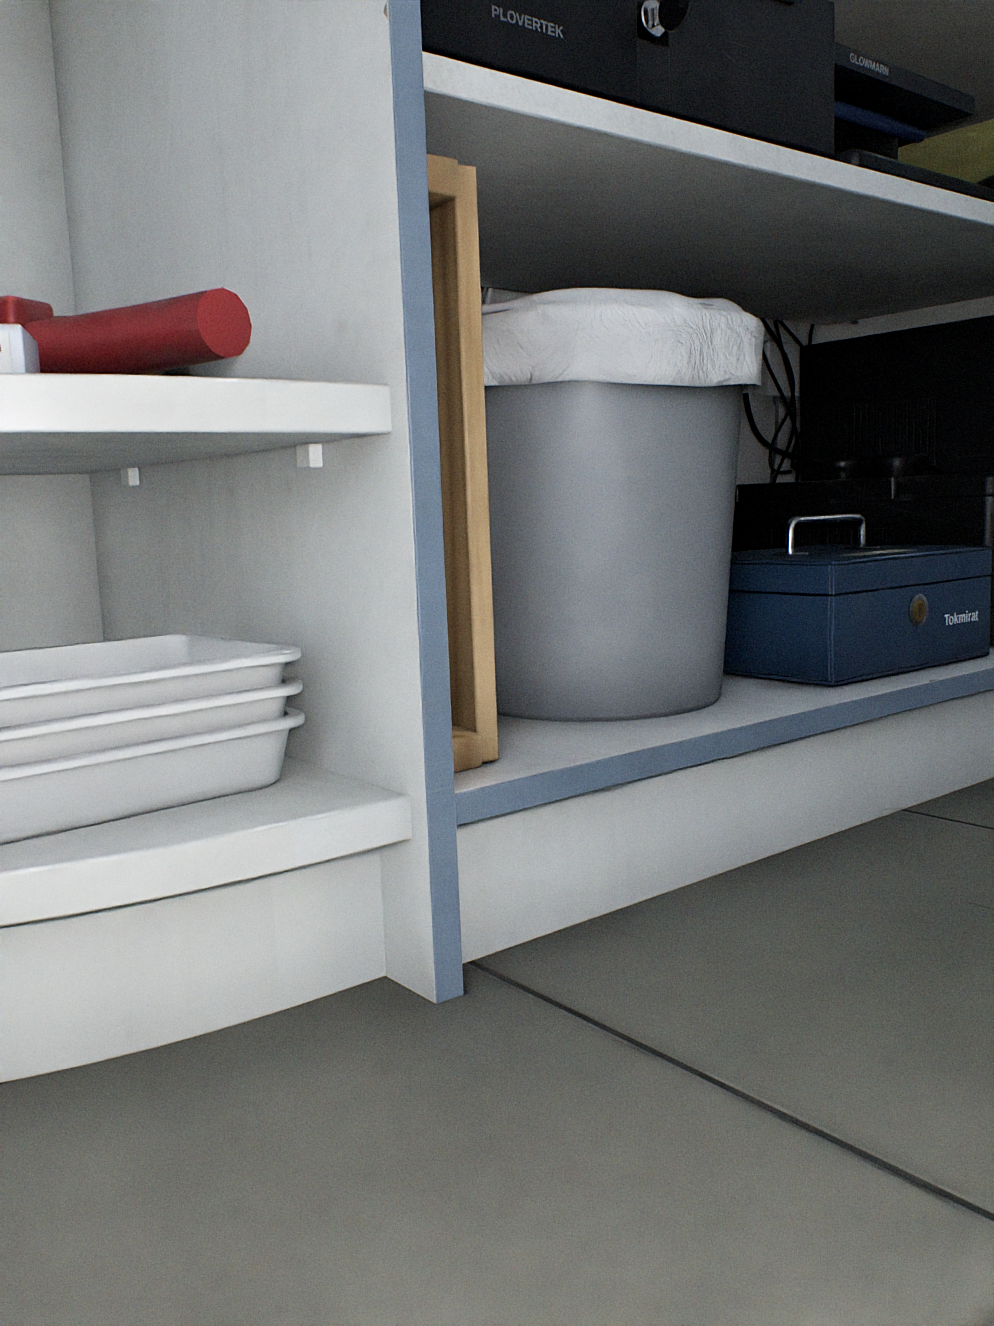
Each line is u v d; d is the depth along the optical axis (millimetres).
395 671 527
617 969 563
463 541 571
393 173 483
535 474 661
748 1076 455
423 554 505
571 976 557
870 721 790
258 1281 344
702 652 702
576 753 601
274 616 617
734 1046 480
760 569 806
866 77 759
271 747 546
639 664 679
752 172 664
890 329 1223
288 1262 353
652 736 637
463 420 559
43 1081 473
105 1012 487
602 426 646
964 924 604
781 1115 425
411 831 531
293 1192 389
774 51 668
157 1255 358
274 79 552
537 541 670
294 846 493
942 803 837
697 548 682
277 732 547
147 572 755
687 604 685
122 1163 410
